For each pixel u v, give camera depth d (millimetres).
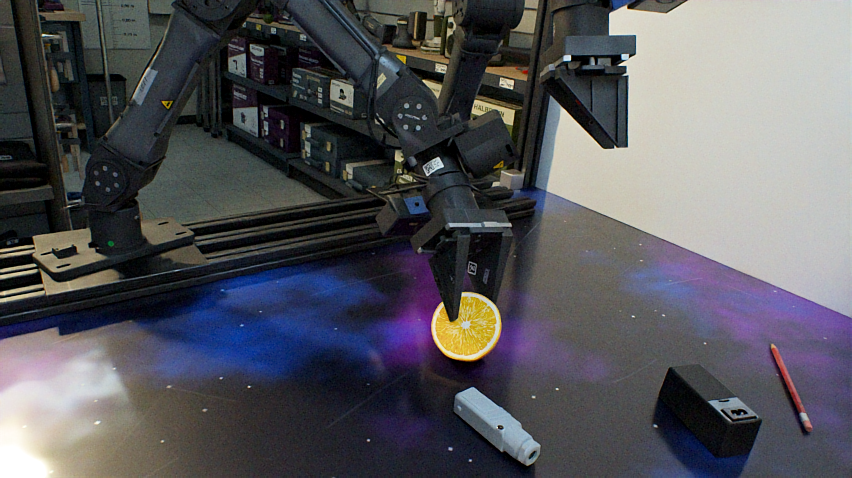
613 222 1135
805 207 867
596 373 661
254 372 611
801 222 875
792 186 877
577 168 1207
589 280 885
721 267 974
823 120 828
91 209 706
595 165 1169
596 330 749
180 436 517
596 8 564
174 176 3494
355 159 3263
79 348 622
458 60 862
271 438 525
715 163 968
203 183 3421
